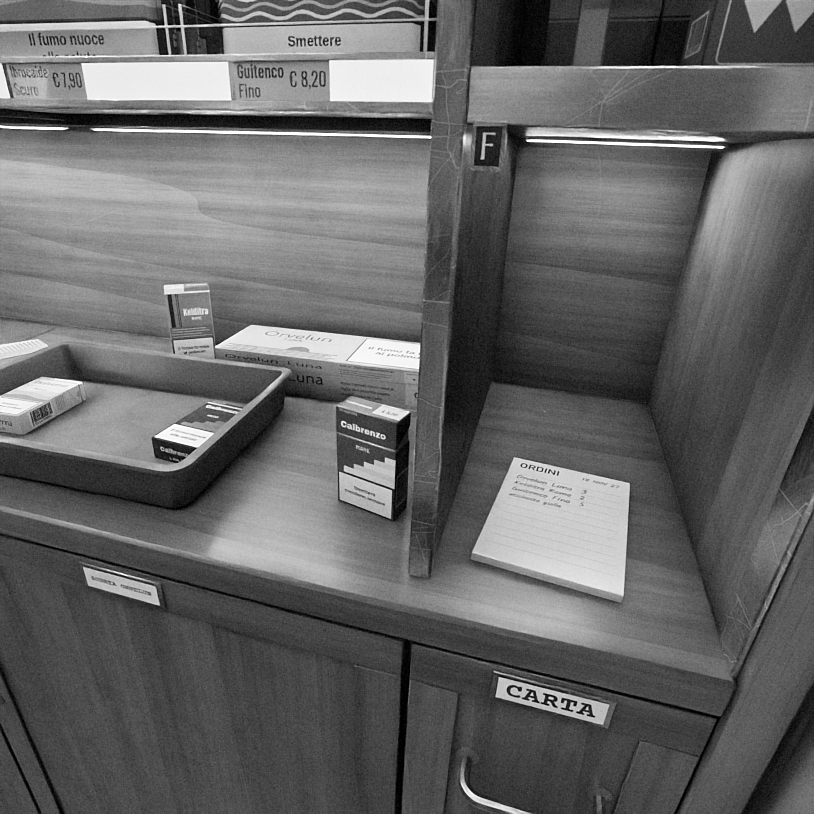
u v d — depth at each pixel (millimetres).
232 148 664
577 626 341
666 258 583
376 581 372
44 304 851
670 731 337
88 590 454
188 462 417
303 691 429
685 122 232
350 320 717
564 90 239
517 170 587
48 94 307
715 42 239
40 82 305
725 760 333
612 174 564
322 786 481
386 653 378
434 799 437
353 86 262
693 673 313
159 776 561
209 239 724
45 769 635
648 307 608
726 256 442
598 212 583
